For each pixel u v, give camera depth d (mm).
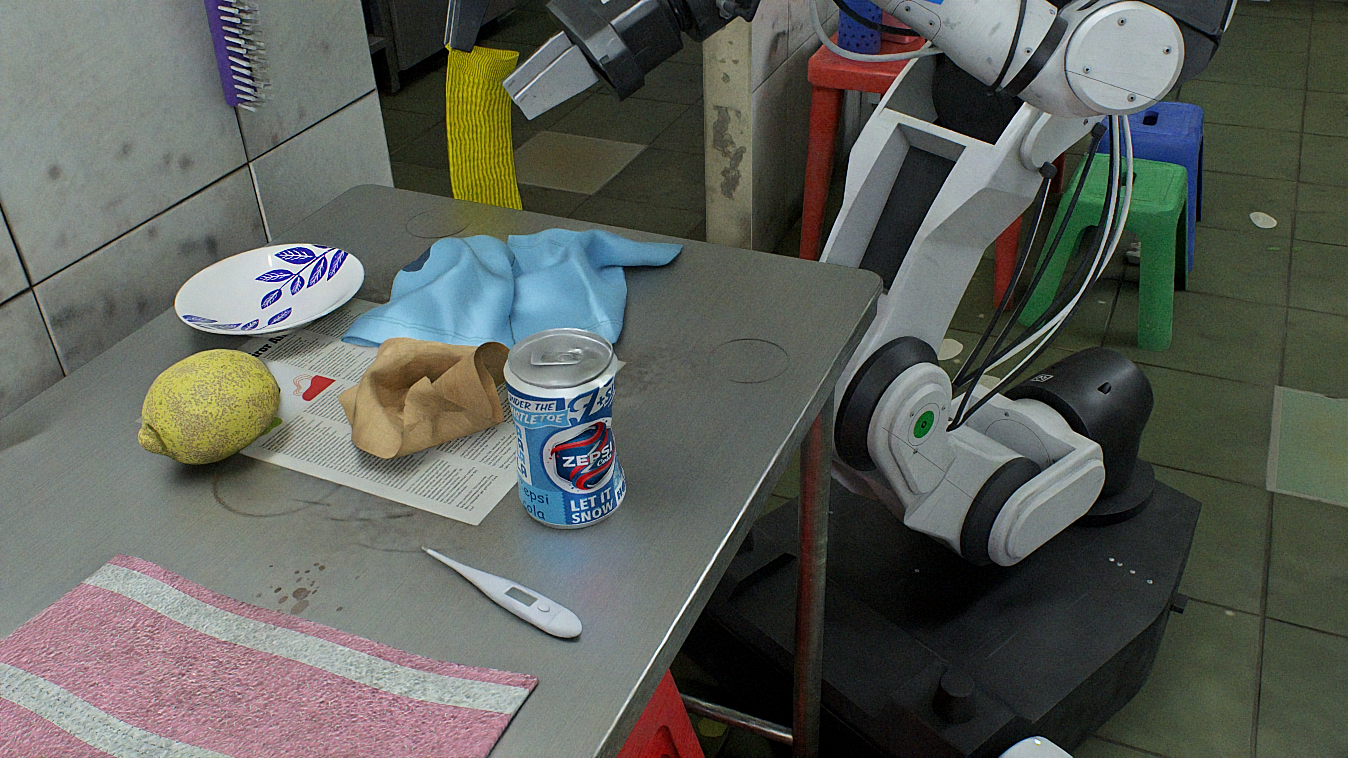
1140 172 2315
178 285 1098
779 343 967
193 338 1006
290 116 1186
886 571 1573
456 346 889
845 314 1000
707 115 2409
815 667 1272
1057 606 1511
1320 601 1742
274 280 1058
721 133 2415
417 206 1198
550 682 684
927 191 1218
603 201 2901
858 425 1178
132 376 962
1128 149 1234
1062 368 1611
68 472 862
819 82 2332
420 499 821
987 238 1215
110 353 992
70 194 975
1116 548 1594
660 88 3500
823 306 1012
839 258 1238
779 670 1441
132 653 711
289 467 856
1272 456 2012
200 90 1076
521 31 3964
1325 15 3774
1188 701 1601
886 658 1421
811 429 1104
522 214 1175
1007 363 2268
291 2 1157
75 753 653
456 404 842
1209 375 2213
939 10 907
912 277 1169
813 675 1278
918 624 1494
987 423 1598
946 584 1550
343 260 1051
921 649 1431
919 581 1556
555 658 699
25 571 778
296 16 1166
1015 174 1157
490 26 3979
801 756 1348
